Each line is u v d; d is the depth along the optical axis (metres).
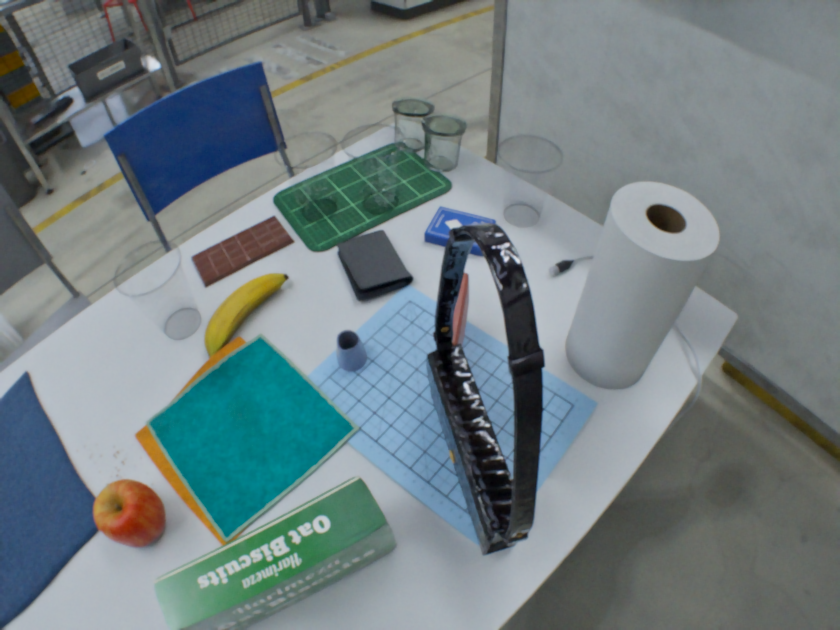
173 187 1.116
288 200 0.819
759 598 0.980
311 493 0.521
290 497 0.518
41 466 0.531
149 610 0.436
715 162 1.002
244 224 0.794
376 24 3.145
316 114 2.393
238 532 0.489
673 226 0.453
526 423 0.282
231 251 0.745
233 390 0.598
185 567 0.371
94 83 2.092
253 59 2.906
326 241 0.753
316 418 0.568
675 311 0.465
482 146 2.151
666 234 0.419
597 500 0.499
